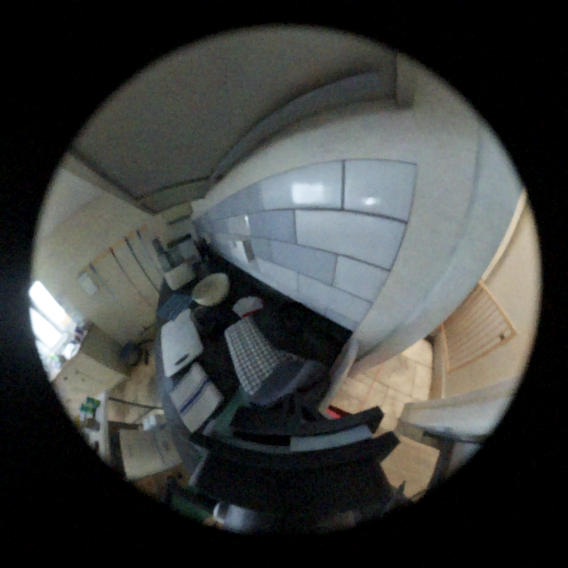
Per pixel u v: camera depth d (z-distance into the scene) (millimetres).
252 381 209
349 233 160
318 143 104
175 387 180
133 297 843
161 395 145
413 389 439
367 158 82
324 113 62
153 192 153
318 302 305
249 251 395
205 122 51
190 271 669
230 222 415
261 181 209
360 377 744
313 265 250
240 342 297
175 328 364
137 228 698
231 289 574
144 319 1017
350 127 63
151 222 832
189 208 876
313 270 258
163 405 122
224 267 796
